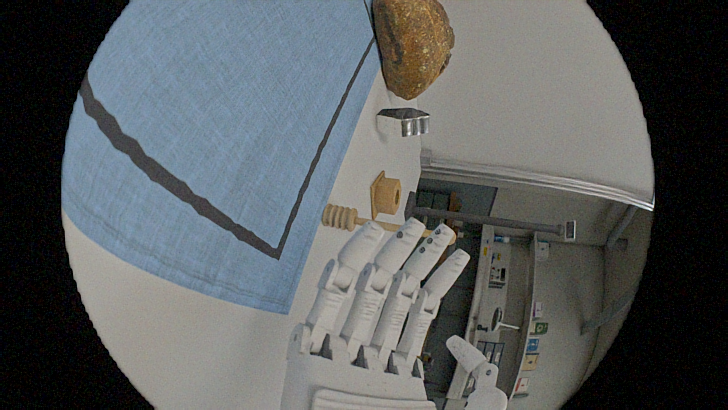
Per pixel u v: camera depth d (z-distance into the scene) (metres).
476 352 0.118
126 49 0.054
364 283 0.131
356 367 0.102
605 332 1.073
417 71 0.295
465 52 0.426
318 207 0.217
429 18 0.246
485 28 0.369
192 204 0.105
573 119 0.417
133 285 0.073
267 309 0.164
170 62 0.079
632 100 0.250
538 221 1.920
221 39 0.101
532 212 1.868
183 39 0.080
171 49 0.077
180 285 0.099
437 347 1.796
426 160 0.658
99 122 0.053
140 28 0.056
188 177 0.101
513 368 1.470
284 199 0.173
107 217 0.062
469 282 2.076
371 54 0.280
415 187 0.649
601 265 1.667
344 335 0.121
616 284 1.251
